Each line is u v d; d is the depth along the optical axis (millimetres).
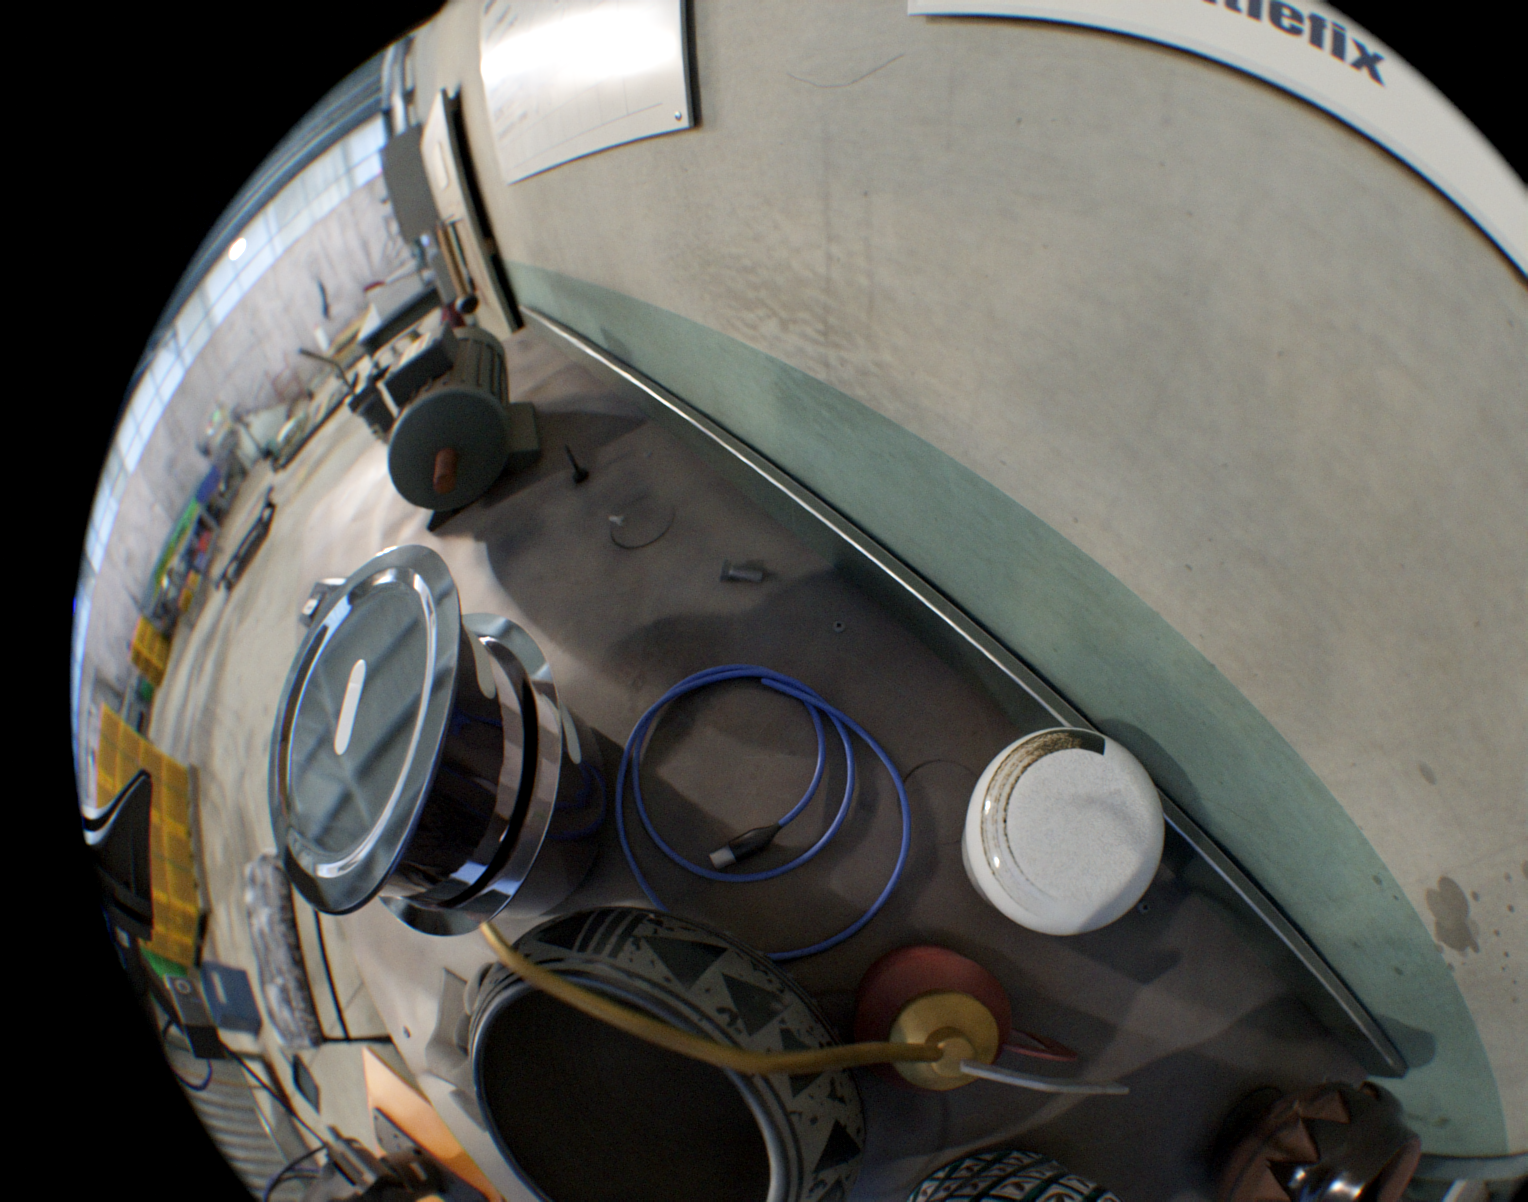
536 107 149
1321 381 91
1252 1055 243
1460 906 116
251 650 1321
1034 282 141
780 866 307
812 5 57
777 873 301
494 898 195
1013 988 278
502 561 401
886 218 154
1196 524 166
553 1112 175
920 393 227
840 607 383
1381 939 179
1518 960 71
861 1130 158
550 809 217
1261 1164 147
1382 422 81
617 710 345
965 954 288
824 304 221
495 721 198
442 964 252
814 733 343
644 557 400
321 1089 523
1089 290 129
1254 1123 197
